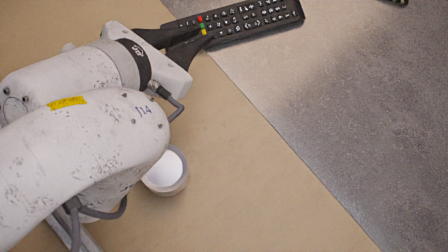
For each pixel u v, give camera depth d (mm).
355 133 874
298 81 887
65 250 839
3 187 455
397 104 883
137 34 734
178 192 844
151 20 905
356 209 853
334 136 873
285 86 886
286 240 847
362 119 878
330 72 891
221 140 872
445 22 909
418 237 847
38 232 843
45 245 840
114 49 641
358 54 897
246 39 898
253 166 866
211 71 891
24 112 559
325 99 883
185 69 722
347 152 869
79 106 500
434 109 883
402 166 866
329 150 869
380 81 889
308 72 890
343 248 845
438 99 886
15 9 906
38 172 461
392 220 851
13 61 890
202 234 847
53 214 823
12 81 559
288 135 872
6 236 459
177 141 871
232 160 867
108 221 848
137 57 665
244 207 855
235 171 864
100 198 562
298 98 883
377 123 877
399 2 902
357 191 858
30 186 458
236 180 862
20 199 457
